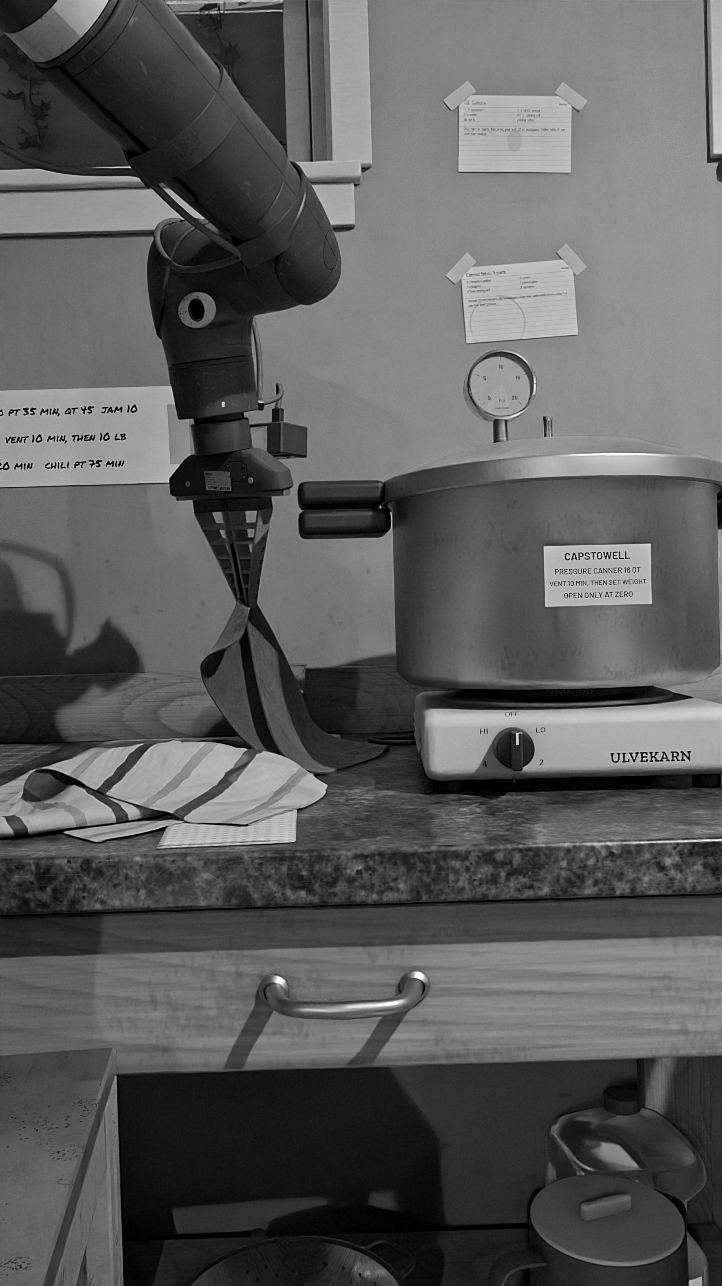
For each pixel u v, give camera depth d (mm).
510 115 1366
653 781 905
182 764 821
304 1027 694
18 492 1375
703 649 893
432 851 672
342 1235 1340
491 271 1371
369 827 740
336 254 887
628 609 849
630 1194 961
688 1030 696
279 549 1379
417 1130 1397
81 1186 482
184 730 1349
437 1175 1398
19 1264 403
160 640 1380
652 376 1377
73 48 658
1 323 1370
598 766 852
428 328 1373
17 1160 482
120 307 1370
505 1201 1400
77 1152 488
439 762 856
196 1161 1396
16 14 635
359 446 1376
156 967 693
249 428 1004
